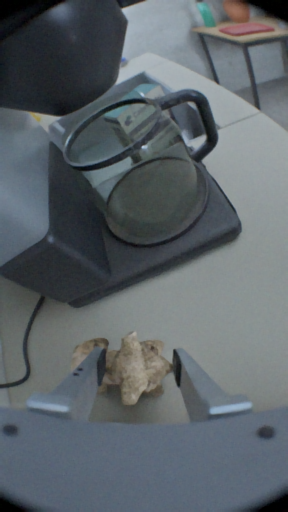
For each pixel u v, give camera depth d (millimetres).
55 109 162
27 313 387
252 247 282
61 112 170
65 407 84
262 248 276
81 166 213
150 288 316
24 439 58
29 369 331
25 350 352
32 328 370
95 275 276
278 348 224
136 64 680
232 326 256
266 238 279
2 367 358
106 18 100
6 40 83
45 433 64
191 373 133
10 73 106
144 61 670
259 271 267
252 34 853
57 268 244
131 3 109
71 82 133
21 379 308
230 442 60
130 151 200
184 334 275
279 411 73
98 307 336
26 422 68
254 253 278
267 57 1433
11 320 398
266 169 315
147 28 1150
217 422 74
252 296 260
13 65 101
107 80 155
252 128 356
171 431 71
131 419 253
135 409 257
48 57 104
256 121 359
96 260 276
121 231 328
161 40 1256
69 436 65
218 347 253
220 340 255
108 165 207
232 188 326
